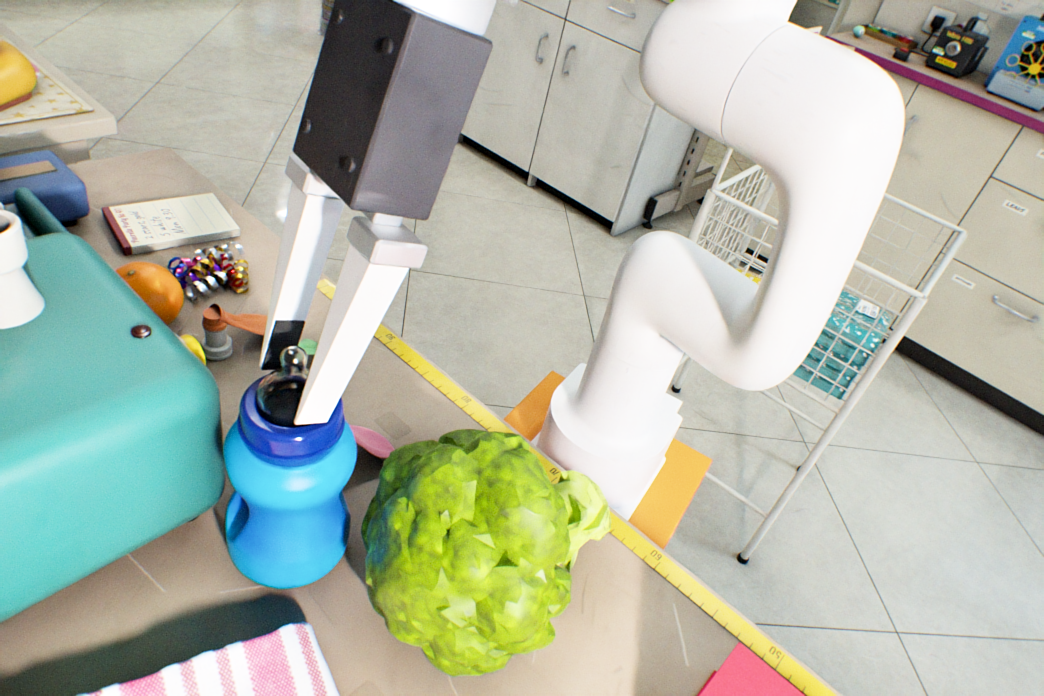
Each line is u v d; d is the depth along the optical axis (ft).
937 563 5.950
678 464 2.610
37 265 1.417
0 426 1.104
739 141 1.417
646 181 9.095
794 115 1.292
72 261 1.449
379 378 1.983
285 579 1.380
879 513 6.278
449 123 0.993
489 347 6.956
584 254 8.757
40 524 1.150
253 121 9.748
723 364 1.802
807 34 1.337
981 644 5.381
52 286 1.378
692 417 6.771
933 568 5.896
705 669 1.498
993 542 6.289
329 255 7.611
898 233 7.873
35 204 1.928
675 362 2.094
